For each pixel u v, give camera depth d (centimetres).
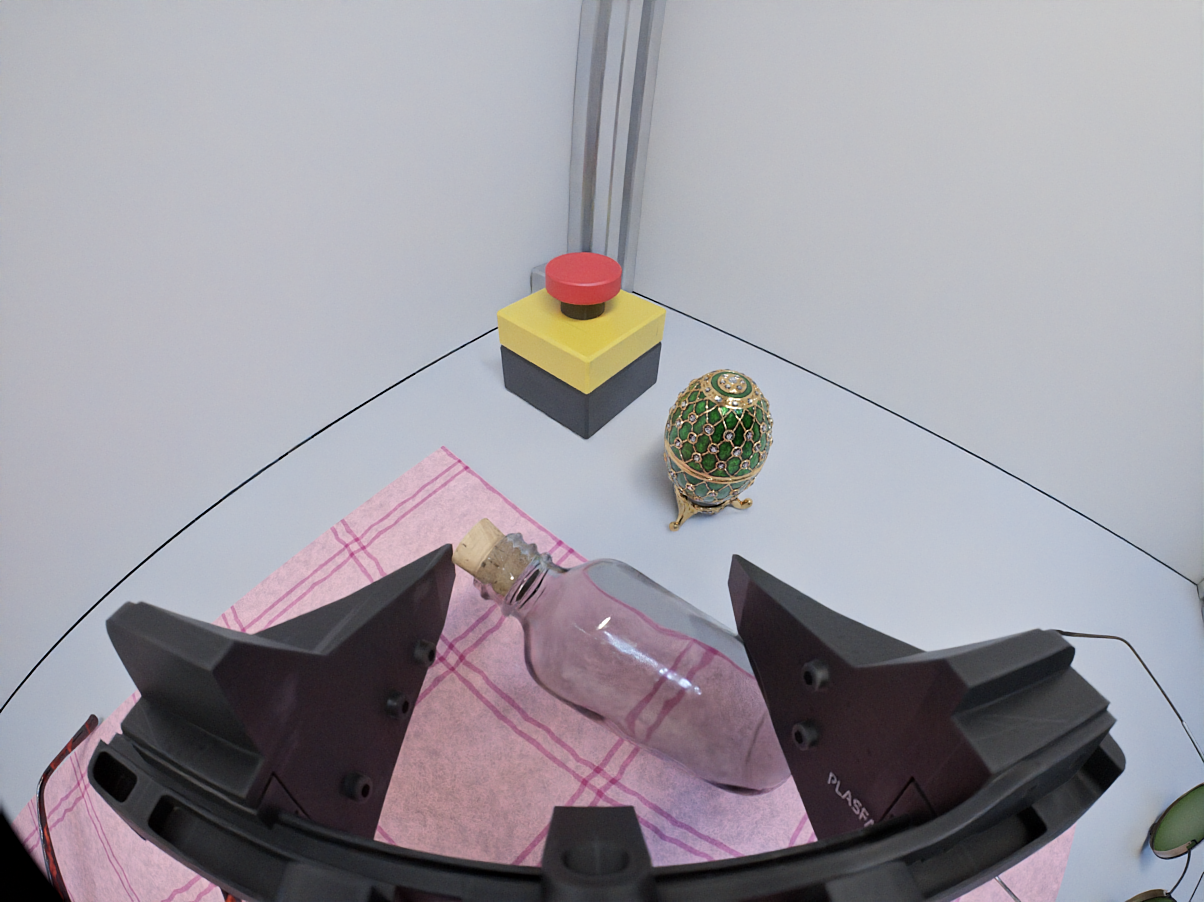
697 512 21.1
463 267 27.0
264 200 14.5
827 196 26.0
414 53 17.0
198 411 14.9
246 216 14.0
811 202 26.7
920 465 26.8
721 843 10.9
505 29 20.3
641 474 23.7
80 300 7.8
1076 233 18.4
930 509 24.0
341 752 5.2
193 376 14.2
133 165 8.1
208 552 14.9
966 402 27.0
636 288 38.1
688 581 19.4
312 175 16.0
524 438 24.5
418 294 24.9
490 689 14.2
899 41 18.8
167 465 13.8
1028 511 24.5
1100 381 20.8
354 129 16.7
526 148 26.5
